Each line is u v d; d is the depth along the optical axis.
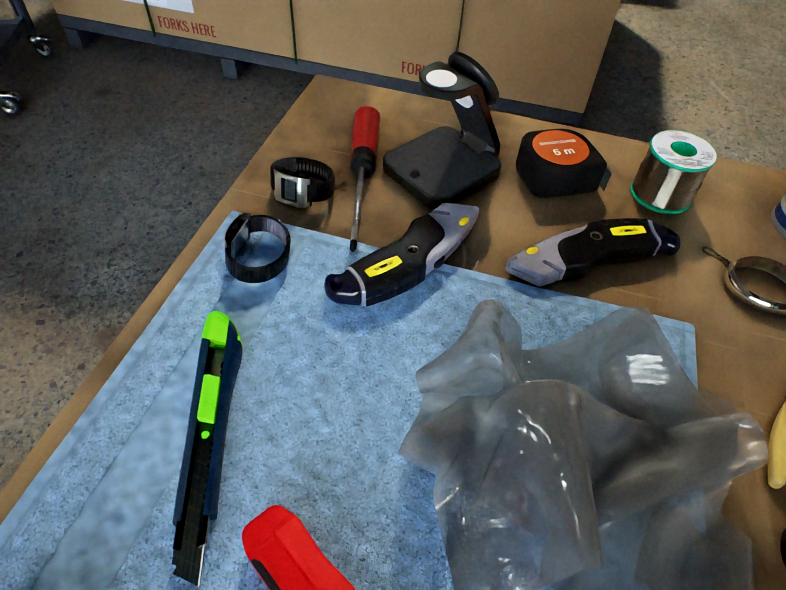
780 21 2.855
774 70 2.546
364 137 0.585
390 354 0.448
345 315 0.470
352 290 0.459
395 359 0.445
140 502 0.368
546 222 0.557
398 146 0.622
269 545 0.335
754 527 0.381
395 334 0.460
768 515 0.387
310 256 0.509
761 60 2.598
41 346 1.482
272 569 0.327
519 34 1.881
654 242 0.515
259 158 0.599
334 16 2.003
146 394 0.417
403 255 0.482
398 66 2.079
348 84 0.695
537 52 1.909
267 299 0.476
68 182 1.878
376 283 0.462
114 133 2.051
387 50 2.045
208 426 0.394
